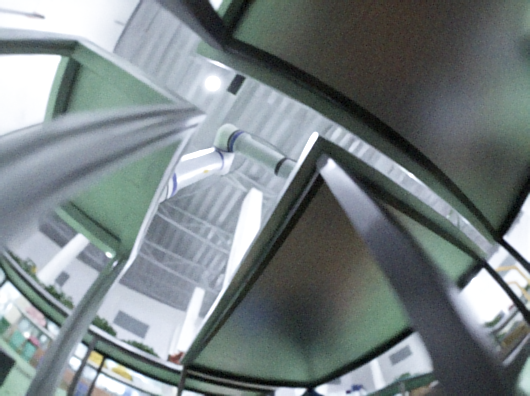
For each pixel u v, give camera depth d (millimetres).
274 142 8196
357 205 258
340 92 389
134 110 174
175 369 1141
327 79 413
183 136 296
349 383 14074
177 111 269
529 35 239
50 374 115
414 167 495
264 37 376
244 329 798
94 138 107
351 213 263
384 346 955
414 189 8972
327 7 344
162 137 223
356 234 581
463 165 489
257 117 7681
